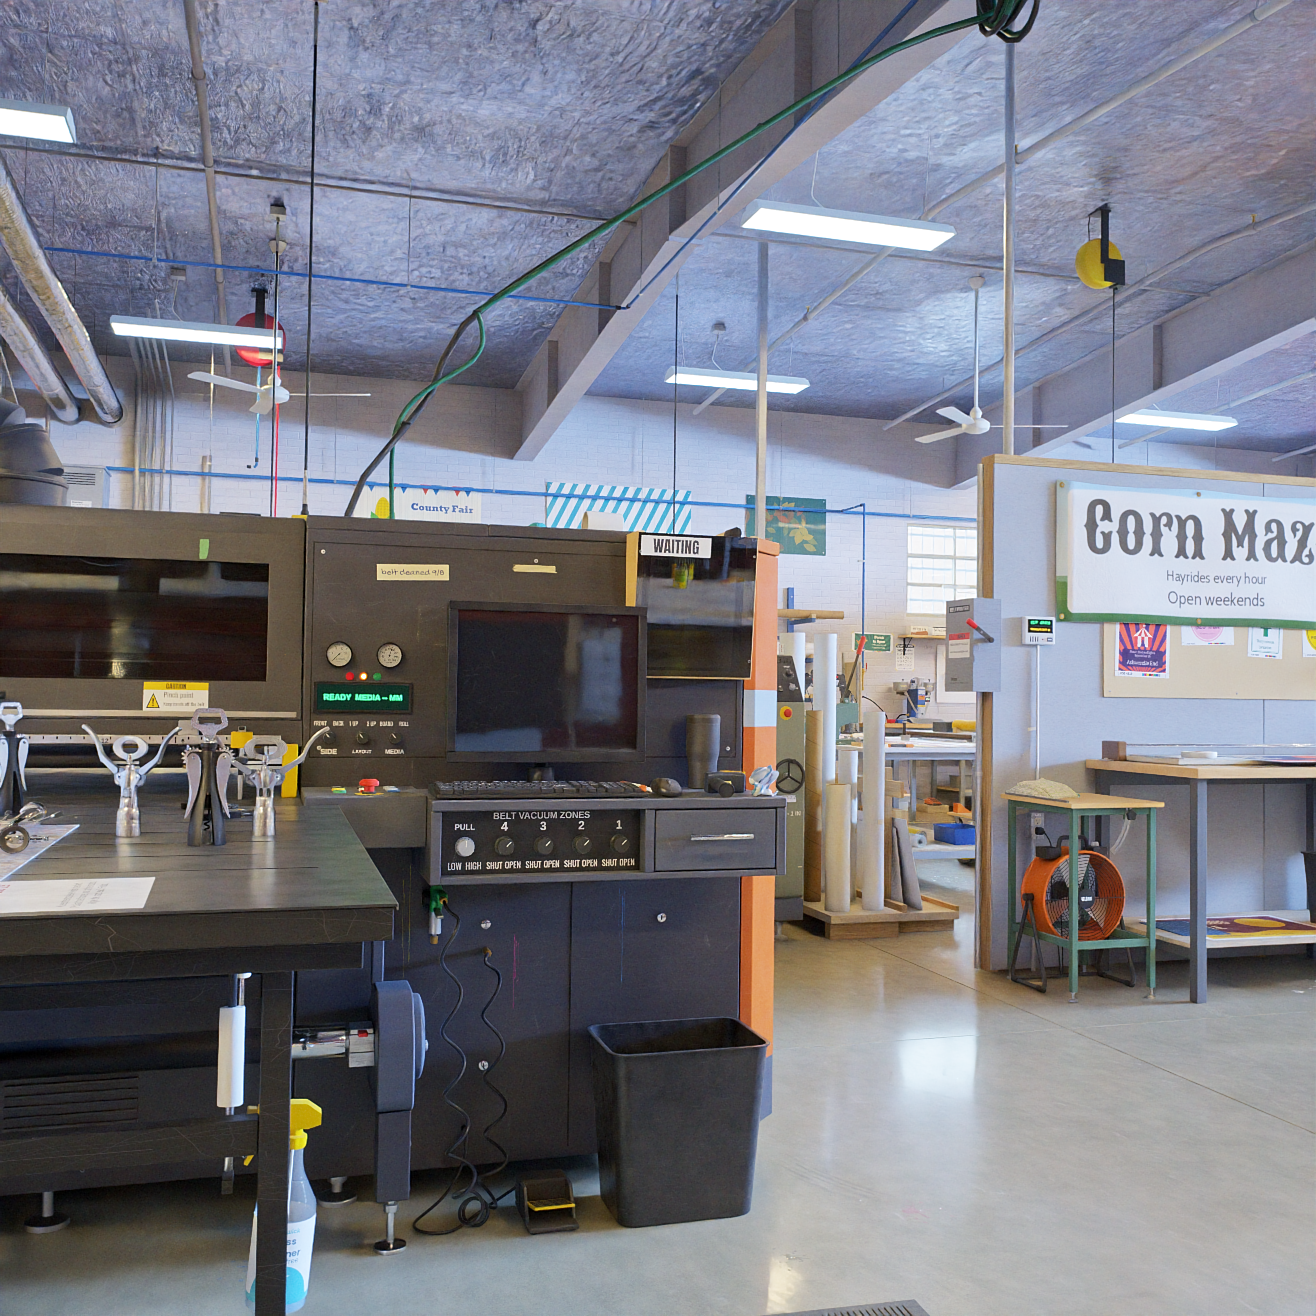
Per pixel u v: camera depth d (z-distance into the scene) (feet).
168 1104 9.147
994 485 18.127
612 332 30.609
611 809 8.904
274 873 5.284
